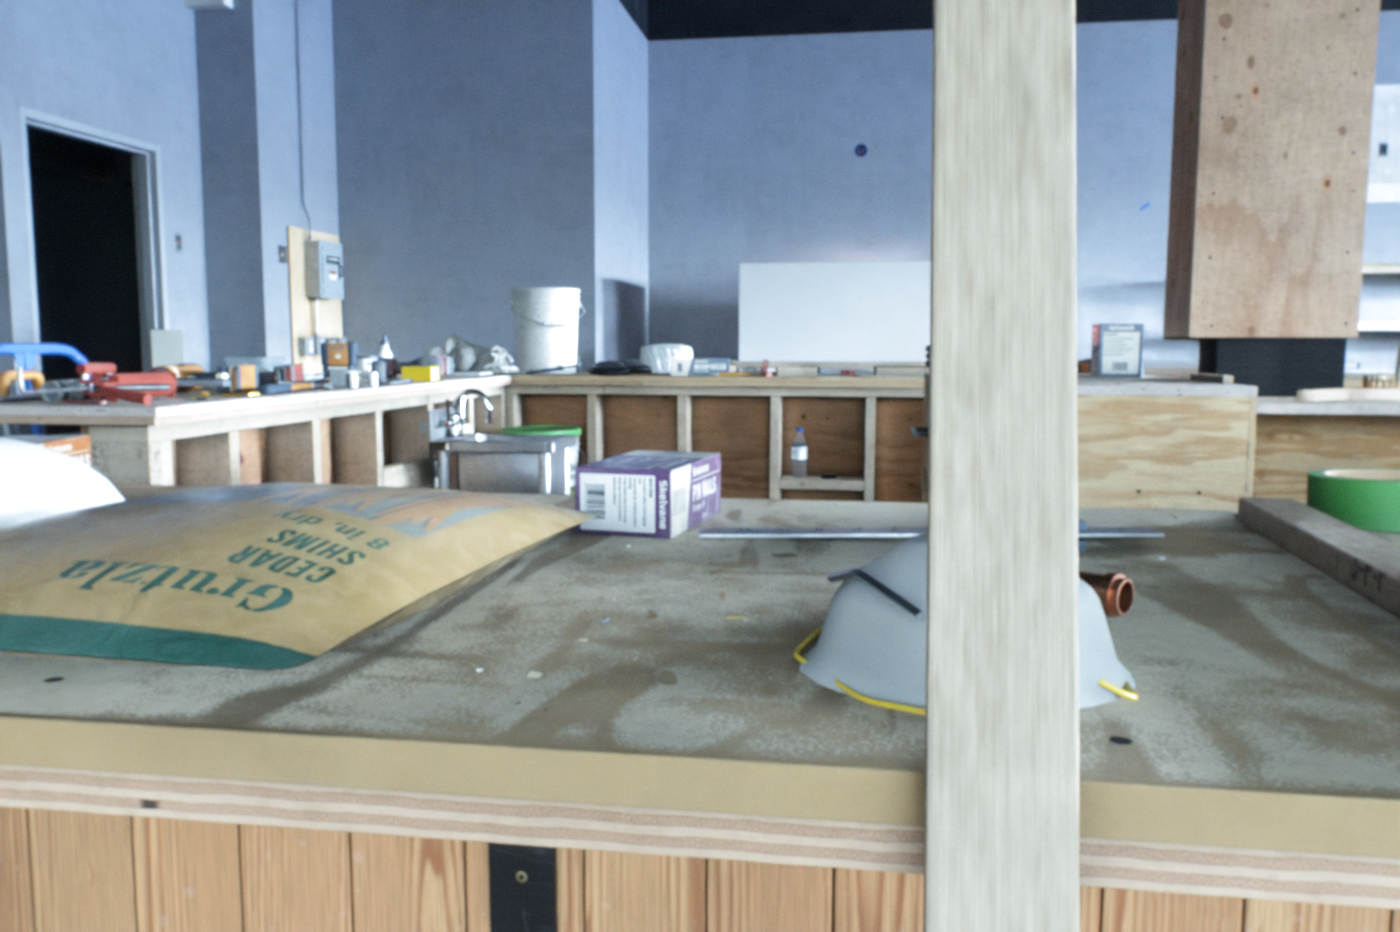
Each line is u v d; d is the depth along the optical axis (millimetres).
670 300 8386
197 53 6036
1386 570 563
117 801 396
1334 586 611
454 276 6889
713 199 8255
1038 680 333
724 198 8242
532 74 6679
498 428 4521
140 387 2397
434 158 6828
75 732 391
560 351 4761
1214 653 478
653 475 752
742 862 772
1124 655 475
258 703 410
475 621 530
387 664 459
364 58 6828
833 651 439
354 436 3366
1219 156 2361
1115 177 7807
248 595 400
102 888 855
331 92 6848
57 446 963
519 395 4612
